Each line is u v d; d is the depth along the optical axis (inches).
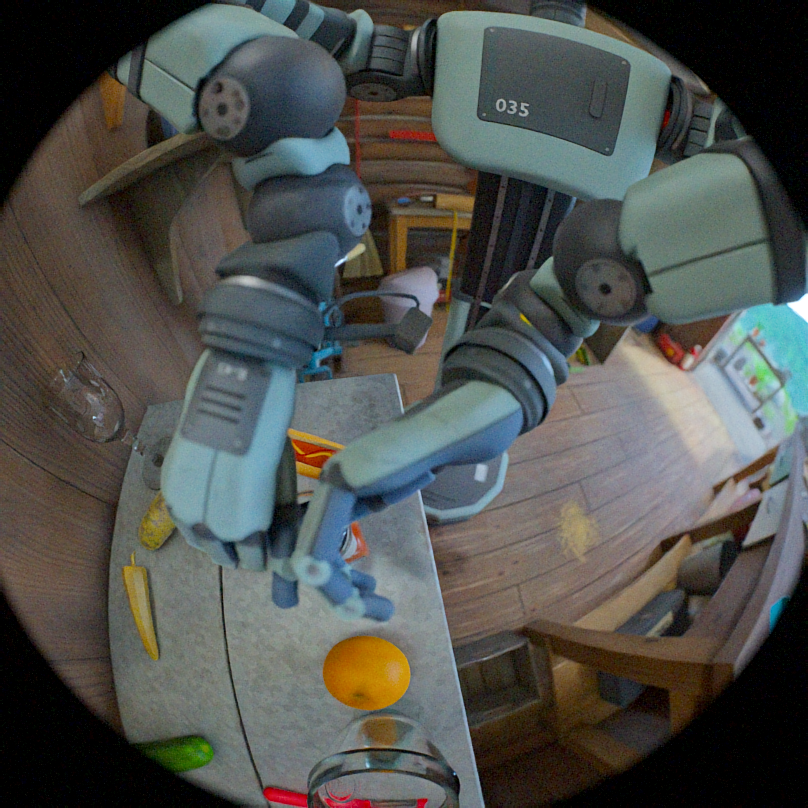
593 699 11.77
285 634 6.31
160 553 7.24
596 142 4.55
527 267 16.22
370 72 5.01
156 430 11.26
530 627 25.73
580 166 5.73
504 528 38.74
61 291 4.65
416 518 9.62
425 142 44.36
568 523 38.26
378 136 41.75
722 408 56.30
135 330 11.13
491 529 38.76
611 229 2.64
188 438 3.14
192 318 18.25
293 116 2.12
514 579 32.99
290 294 3.76
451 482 34.64
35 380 3.70
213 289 3.27
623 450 47.24
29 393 3.35
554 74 3.00
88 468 6.61
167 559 7.17
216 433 3.31
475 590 32.36
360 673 4.24
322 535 3.22
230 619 6.25
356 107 32.94
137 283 10.69
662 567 22.82
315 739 3.30
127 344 10.45
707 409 55.71
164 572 6.74
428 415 4.07
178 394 16.19
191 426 3.21
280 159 2.77
